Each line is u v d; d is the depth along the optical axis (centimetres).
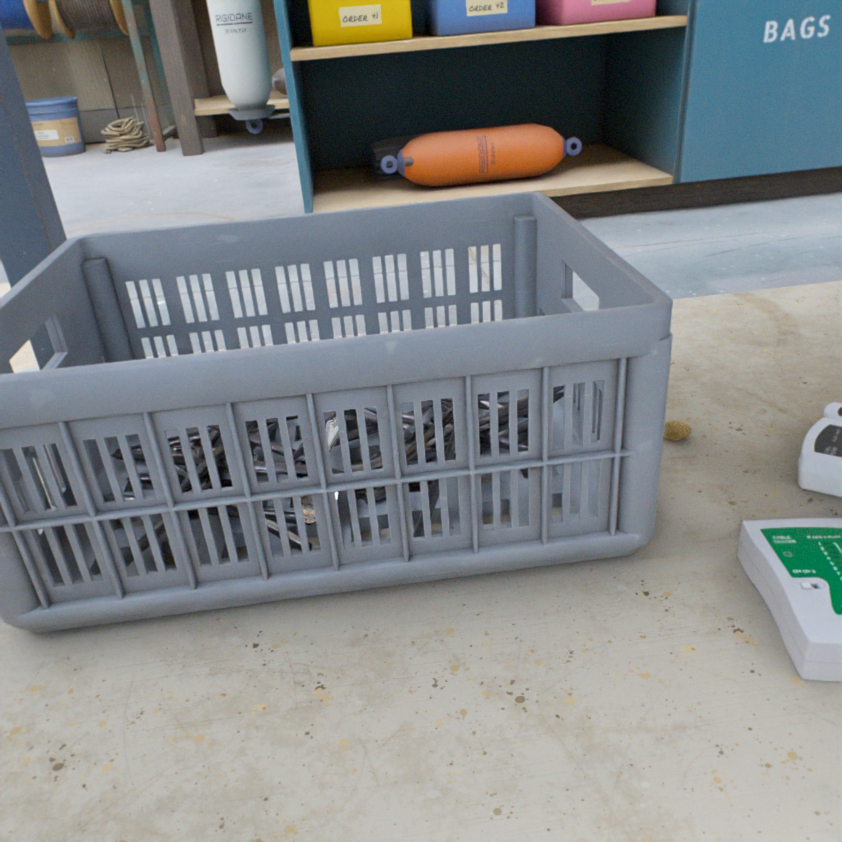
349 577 45.5
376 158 218.9
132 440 64.2
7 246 72.3
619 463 44.6
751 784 34.1
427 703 39.3
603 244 50.2
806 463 52.1
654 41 201.6
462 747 36.8
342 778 35.8
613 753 35.9
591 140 248.9
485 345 39.3
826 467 51.6
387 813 34.1
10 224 71.4
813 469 52.0
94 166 348.2
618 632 42.6
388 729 38.0
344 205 198.1
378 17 181.1
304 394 40.2
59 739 39.1
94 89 402.3
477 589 46.6
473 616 44.5
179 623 45.9
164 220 242.1
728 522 50.6
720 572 46.4
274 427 63.2
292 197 259.2
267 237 64.2
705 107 189.9
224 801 35.2
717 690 38.7
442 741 37.2
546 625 43.5
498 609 44.9
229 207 252.3
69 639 45.4
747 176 207.3
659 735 36.6
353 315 68.3
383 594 46.8
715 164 196.9
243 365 38.3
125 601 44.5
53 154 380.5
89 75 399.1
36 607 44.5
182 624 45.8
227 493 42.6
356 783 35.5
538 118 243.9
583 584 46.3
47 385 37.7
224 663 42.7
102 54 395.8
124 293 65.1
